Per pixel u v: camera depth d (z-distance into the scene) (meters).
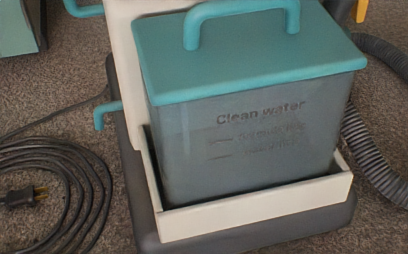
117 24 0.446
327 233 0.565
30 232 0.573
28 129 0.700
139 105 0.517
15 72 0.798
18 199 0.589
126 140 0.580
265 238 0.515
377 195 0.603
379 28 0.873
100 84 0.772
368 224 0.573
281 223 0.505
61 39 0.866
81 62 0.815
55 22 0.908
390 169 0.580
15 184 0.626
